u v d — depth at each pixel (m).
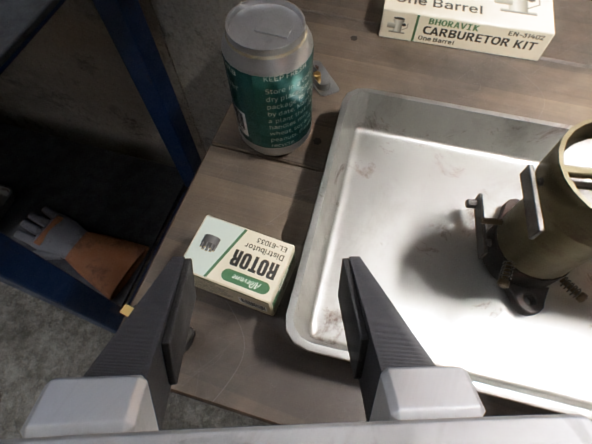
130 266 1.026
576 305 0.317
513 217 0.284
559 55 0.443
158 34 0.863
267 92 0.296
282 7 0.295
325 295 0.318
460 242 0.340
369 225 0.346
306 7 0.474
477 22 0.415
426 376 0.085
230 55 0.283
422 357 0.093
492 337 0.305
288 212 0.352
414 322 0.309
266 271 0.285
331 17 0.467
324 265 0.328
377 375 0.093
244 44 0.277
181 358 0.109
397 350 0.095
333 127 0.394
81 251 1.048
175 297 0.108
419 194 0.360
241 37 0.280
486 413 0.283
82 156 1.212
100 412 0.074
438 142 0.384
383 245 0.338
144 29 0.734
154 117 0.913
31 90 1.207
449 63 0.436
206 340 0.303
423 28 0.433
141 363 0.088
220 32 0.811
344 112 0.352
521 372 0.294
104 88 1.092
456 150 0.382
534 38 0.416
